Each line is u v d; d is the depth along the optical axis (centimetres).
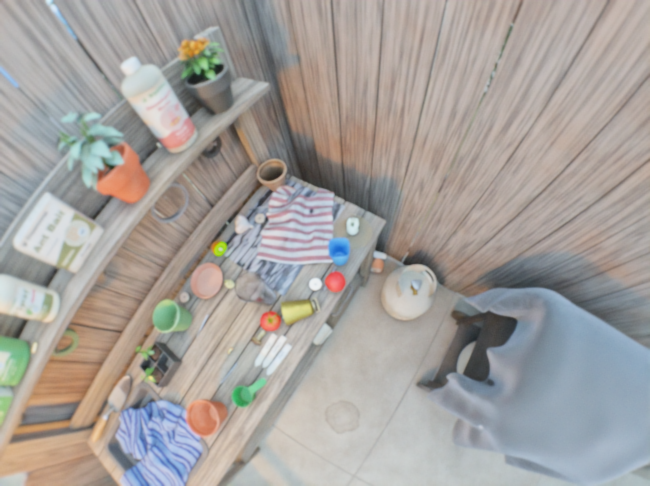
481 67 46.5
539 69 38.9
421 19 44.3
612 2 21.1
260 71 77.6
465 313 141.6
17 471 36.0
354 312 160.6
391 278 138.8
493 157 64.7
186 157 50.7
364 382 141.9
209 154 66.3
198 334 76.2
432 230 115.2
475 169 72.4
